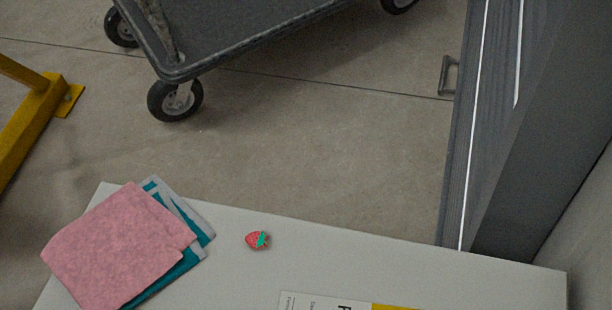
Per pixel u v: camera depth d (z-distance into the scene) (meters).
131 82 2.102
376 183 1.761
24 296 1.638
